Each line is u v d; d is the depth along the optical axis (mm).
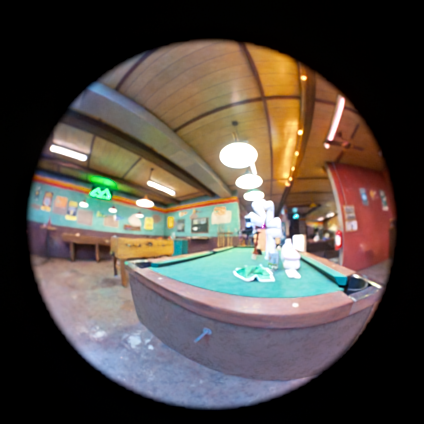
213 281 510
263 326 165
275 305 199
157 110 856
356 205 927
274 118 950
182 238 4699
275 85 385
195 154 1906
